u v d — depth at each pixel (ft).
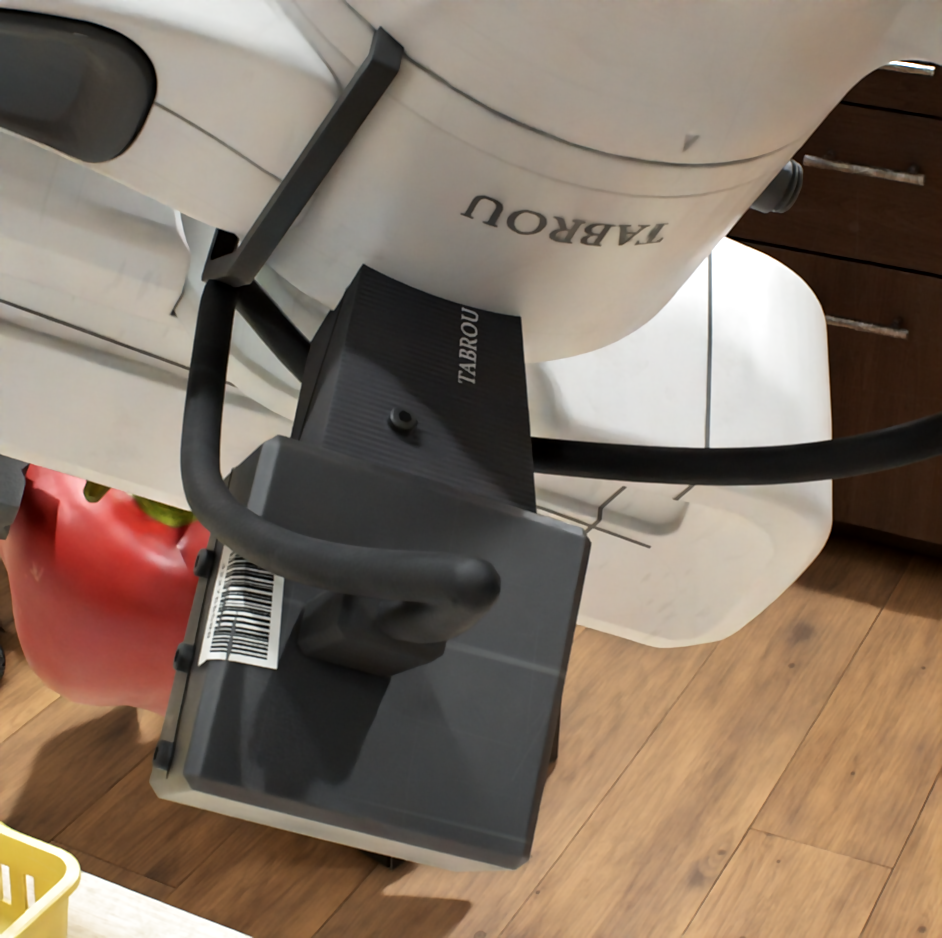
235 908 5.437
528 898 5.504
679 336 1.022
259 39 0.719
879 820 5.828
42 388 1.024
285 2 0.724
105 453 1.071
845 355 6.974
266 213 0.766
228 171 0.769
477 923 5.391
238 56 0.721
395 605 0.618
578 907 5.458
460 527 0.716
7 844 2.568
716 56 0.688
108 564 1.224
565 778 6.041
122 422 1.044
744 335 1.043
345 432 0.723
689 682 6.556
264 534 0.650
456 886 5.544
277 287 0.964
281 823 0.714
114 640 1.247
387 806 0.682
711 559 1.103
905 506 7.107
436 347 0.773
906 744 6.204
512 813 0.698
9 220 0.908
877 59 0.763
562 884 5.555
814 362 1.068
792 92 0.724
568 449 0.789
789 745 6.205
